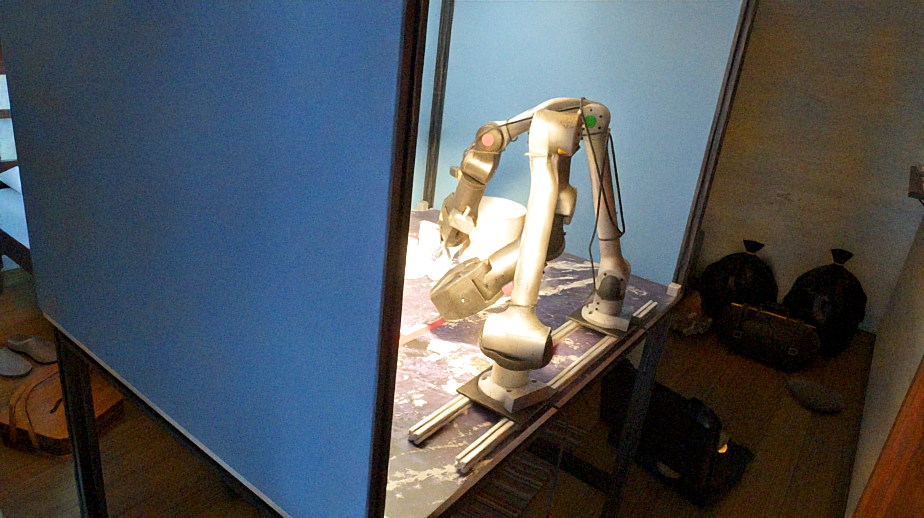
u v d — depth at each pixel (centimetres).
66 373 124.5
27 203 112.2
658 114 160.5
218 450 87.2
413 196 208.3
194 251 78.8
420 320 134.4
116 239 92.2
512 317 101.5
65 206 101.5
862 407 272.9
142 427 222.2
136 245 88.5
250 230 70.1
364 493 68.1
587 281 166.4
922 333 183.8
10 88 105.1
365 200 57.6
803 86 345.9
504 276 114.6
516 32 180.2
